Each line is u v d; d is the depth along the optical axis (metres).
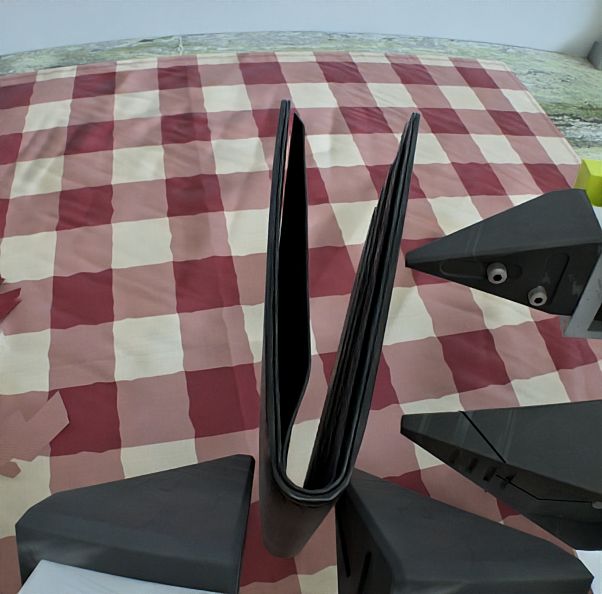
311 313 0.288
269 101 0.392
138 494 0.069
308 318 0.104
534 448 0.102
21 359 0.252
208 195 0.327
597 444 0.097
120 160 0.338
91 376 0.252
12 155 0.332
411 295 0.303
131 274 0.289
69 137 0.347
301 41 0.454
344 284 0.301
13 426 0.226
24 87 0.378
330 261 0.310
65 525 0.053
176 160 0.343
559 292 0.151
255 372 0.265
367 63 0.443
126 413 0.245
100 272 0.287
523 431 0.106
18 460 0.219
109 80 0.390
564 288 0.150
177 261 0.297
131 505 0.064
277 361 0.092
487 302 0.306
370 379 0.092
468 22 0.483
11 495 0.215
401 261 0.316
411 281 0.309
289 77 0.414
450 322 0.295
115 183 0.326
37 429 0.229
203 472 0.089
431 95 0.426
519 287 0.153
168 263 0.296
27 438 0.226
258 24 0.449
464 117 0.414
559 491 0.100
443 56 0.474
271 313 0.098
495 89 0.451
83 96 0.376
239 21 0.442
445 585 0.052
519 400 0.272
